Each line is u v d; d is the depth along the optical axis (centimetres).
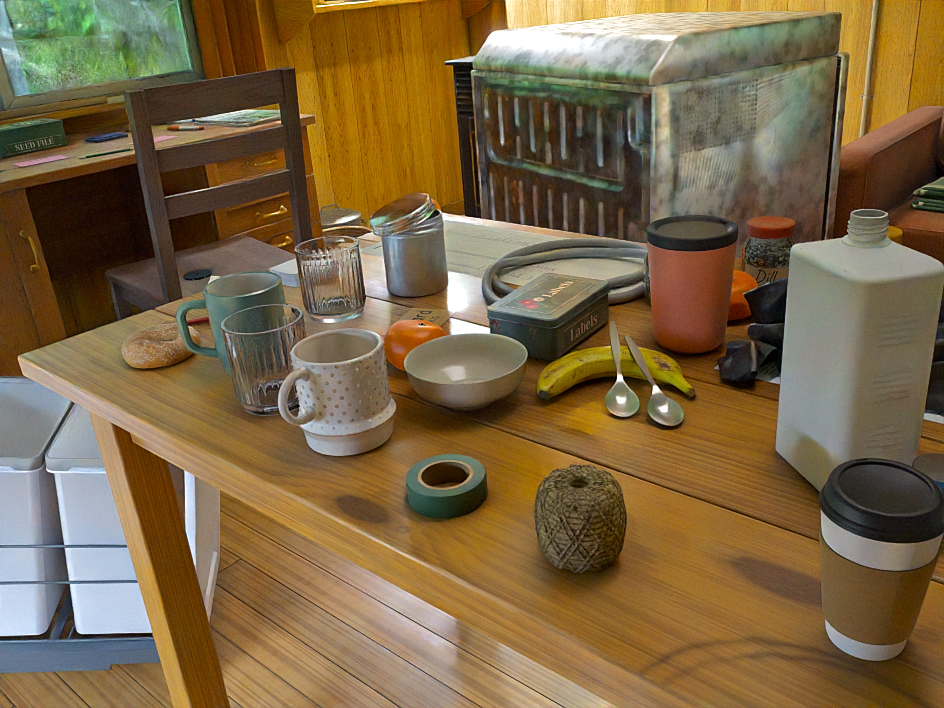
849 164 235.9
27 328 230.2
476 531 65.2
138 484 109.8
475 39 416.7
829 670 50.1
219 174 263.4
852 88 312.5
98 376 97.8
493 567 61.1
